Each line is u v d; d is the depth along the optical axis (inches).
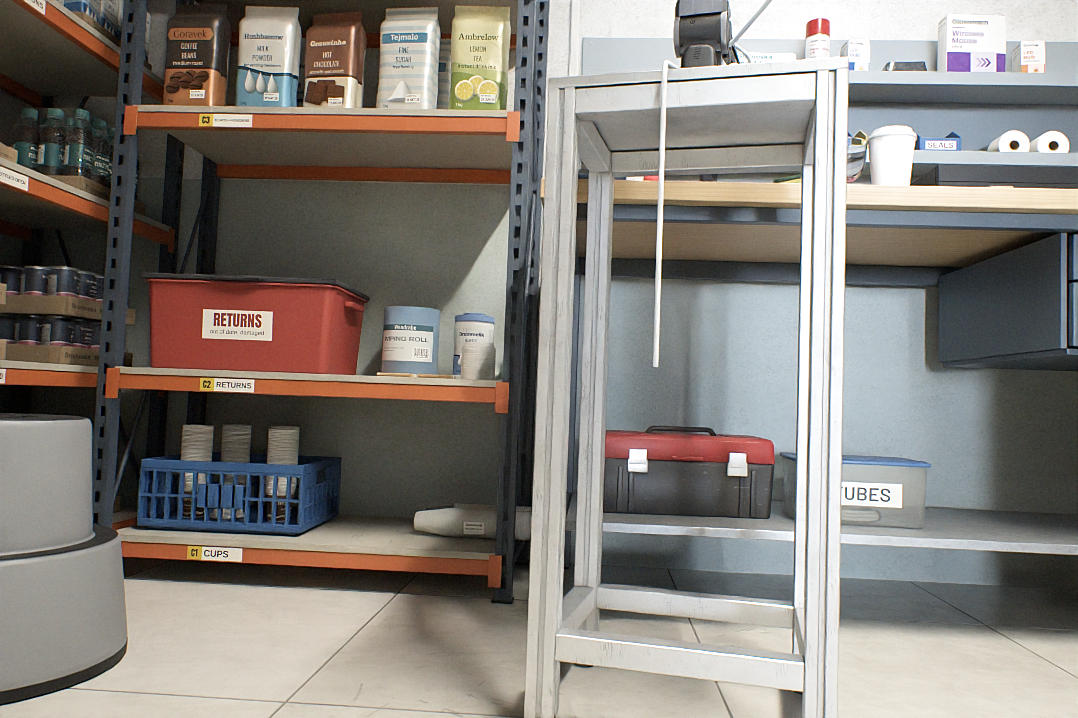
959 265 82.56
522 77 72.07
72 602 47.12
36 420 47.88
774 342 87.39
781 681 39.42
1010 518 76.65
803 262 51.41
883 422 86.17
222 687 47.53
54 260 93.09
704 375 87.65
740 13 89.78
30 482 47.11
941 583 84.49
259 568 79.30
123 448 91.24
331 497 82.82
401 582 75.68
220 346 74.66
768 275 84.70
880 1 88.88
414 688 48.55
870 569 85.35
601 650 41.80
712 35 47.86
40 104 91.50
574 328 85.45
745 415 87.12
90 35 74.90
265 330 74.50
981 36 83.02
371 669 51.60
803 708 39.47
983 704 49.52
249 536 73.21
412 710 45.30
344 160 87.48
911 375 86.28
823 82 40.67
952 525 70.27
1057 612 73.75
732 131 50.39
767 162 52.49
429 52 75.60
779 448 86.69
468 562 69.96
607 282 54.96
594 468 54.07
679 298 88.32
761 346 87.45
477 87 74.63
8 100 88.85
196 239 92.17
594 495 53.95
